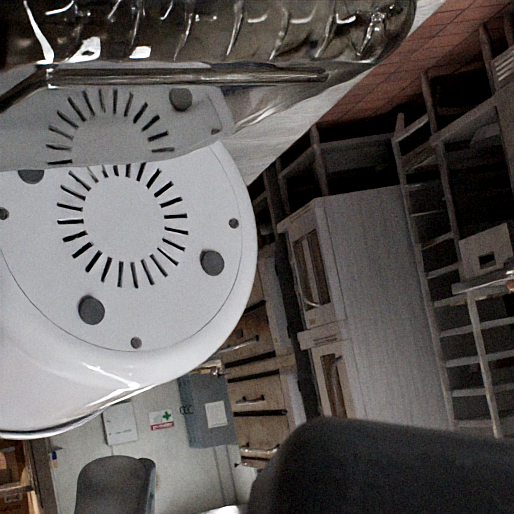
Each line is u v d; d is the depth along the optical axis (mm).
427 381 5710
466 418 5610
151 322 642
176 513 15257
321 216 5711
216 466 15425
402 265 5755
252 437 7815
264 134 950
